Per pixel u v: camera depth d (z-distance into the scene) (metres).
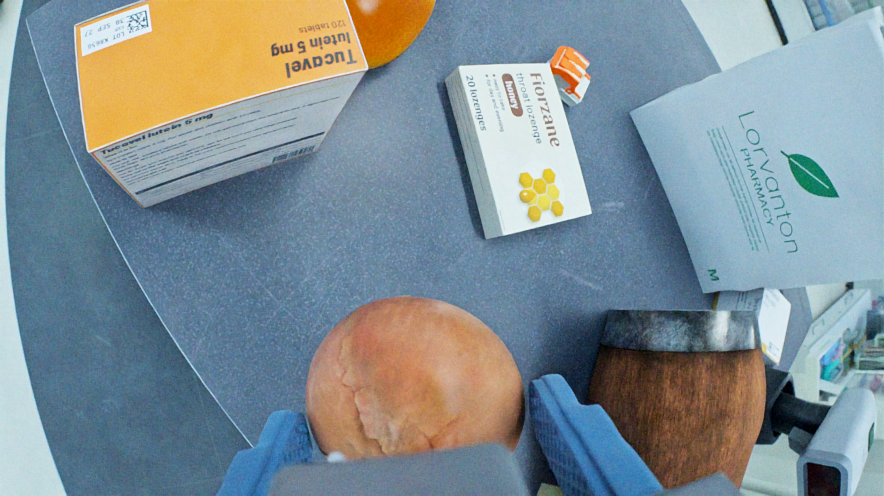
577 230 0.356
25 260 0.952
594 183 0.367
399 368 0.135
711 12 2.143
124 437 1.029
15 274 0.937
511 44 0.348
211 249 0.260
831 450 0.259
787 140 0.269
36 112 0.973
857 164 0.228
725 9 2.224
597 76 0.380
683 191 0.382
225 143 0.200
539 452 0.331
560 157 0.326
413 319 0.146
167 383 1.093
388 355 0.137
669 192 0.396
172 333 0.247
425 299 0.160
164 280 0.248
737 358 0.245
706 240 0.383
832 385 1.268
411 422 0.131
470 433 0.134
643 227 0.384
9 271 0.929
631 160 0.386
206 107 0.156
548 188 0.320
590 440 0.110
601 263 0.363
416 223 0.308
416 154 0.311
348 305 0.288
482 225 0.326
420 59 0.318
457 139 0.324
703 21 2.088
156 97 0.149
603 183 0.370
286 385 0.270
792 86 0.248
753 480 1.542
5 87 0.923
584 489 0.098
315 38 0.173
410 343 0.139
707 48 0.459
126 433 1.033
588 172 0.365
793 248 0.304
